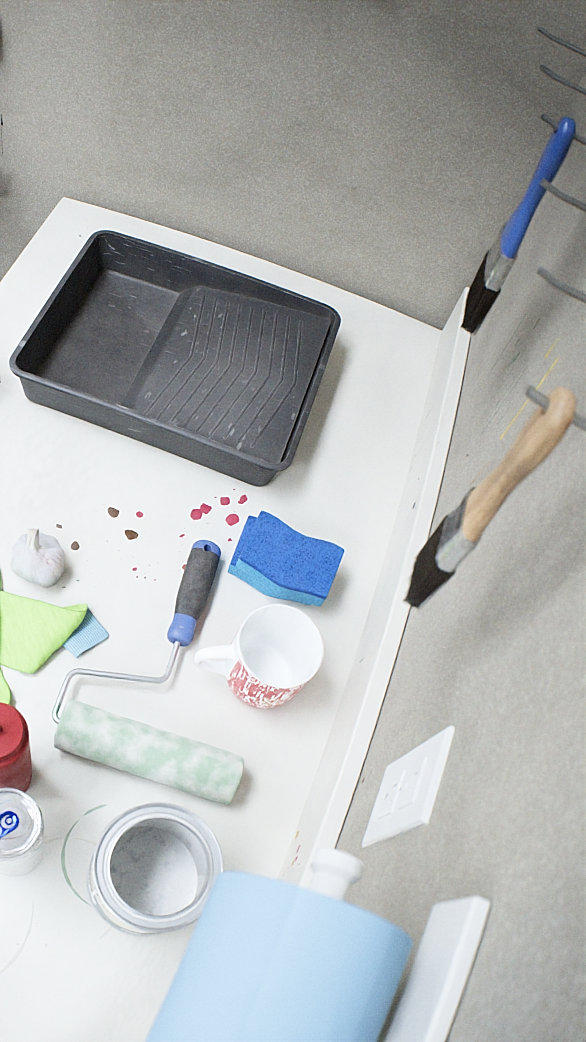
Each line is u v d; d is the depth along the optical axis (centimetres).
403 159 84.7
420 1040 33.1
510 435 61.8
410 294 102.4
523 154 75.4
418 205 89.4
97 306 103.6
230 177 99.4
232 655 77.2
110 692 83.8
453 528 45.1
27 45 92.4
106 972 73.2
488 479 41.4
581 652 36.4
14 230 125.7
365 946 33.0
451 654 58.2
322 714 82.5
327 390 98.6
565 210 61.3
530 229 73.6
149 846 77.2
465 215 87.0
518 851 34.9
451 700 54.2
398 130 81.5
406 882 47.9
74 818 78.9
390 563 84.6
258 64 82.2
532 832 34.3
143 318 102.8
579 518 42.1
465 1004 32.8
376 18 69.8
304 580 82.5
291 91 83.6
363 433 96.1
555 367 54.5
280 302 98.4
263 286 97.5
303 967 32.6
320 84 81.0
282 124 88.5
